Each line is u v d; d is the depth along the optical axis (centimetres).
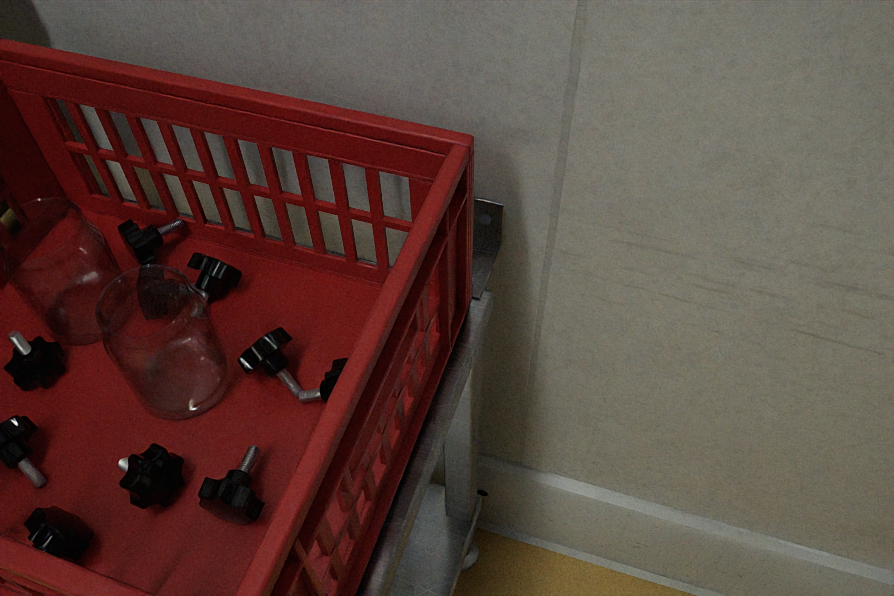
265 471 49.2
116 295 58.0
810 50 42.0
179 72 59.4
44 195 60.8
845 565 84.8
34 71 51.9
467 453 75.1
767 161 48.5
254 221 57.2
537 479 91.9
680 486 84.4
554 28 46.1
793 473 75.2
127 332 55.9
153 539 46.5
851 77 42.4
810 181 48.5
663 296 61.4
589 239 59.1
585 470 88.6
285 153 62.8
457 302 56.4
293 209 68.2
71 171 60.0
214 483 45.3
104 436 50.8
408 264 39.1
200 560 45.7
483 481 95.5
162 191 58.1
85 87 51.5
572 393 76.8
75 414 51.8
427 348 50.3
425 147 45.8
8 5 59.6
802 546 86.0
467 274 53.6
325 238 70.0
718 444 75.4
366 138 46.8
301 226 69.8
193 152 66.5
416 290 42.4
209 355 54.7
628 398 74.3
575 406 78.5
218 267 55.5
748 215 52.3
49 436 50.8
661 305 62.3
